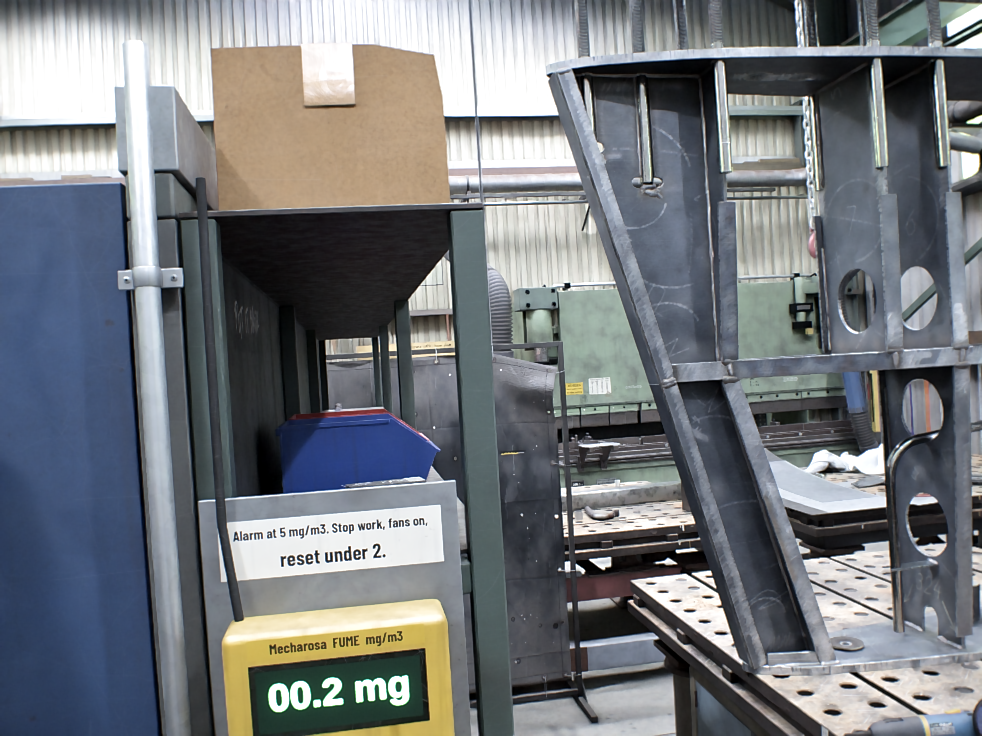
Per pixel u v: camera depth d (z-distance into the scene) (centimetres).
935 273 230.9
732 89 242.9
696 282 228.6
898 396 250.6
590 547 427.1
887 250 220.6
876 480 509.2
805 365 222.6
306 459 114.8
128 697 71.2
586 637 500.3
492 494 74.0
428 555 71.9
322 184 78.2
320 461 115.2
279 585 69.9
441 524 72.1
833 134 242.7
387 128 78.8
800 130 1029.0
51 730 70.1
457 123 977.4
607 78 224.4
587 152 219.0
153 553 66.0
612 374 774.1
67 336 70.4
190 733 66.6
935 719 179.5
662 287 226.9
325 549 70.5
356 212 72.1
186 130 73.7
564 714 393.1
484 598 73.9
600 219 223.2
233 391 97.3
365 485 104.3
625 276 220.8
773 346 801.1
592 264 1003.2
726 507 230.0
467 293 73.6
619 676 435.8
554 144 995.6
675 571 448.8
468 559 75.7
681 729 312.2
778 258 1042.8
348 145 78.4
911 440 236.2
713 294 228.8
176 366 69.2
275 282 123.1
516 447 403.3
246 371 110.5
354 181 78.5
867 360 222.1
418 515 71.8
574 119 218.4
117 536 71.1
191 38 924.8
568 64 218.0
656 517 455.9
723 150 217.0
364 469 116.2
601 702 404.2
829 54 217.6
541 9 992.0
